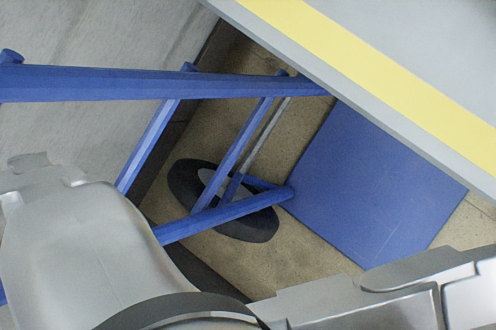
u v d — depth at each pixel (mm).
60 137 1131
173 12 1180
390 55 463
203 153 1461
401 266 205
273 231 1309
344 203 1365
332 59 475
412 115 460
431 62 455
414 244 1328
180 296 173
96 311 177
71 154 1189
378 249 1350
